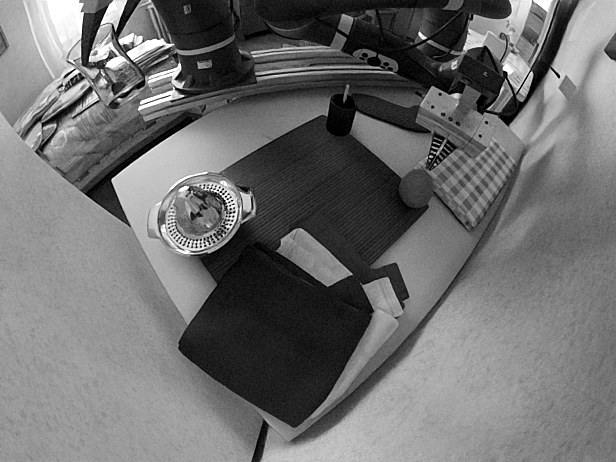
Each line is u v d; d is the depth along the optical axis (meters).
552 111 0.354
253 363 0.271
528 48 2.216
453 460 0.083
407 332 0.311
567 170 0.185
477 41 0.571
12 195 0.143
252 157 0.413
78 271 0.230
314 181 0.394
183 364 0.325
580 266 0.096
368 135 0.443
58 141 0.809
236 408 0.351
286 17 0.257
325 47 0.519
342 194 0.386
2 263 0.100
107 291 0.271
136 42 1.091
